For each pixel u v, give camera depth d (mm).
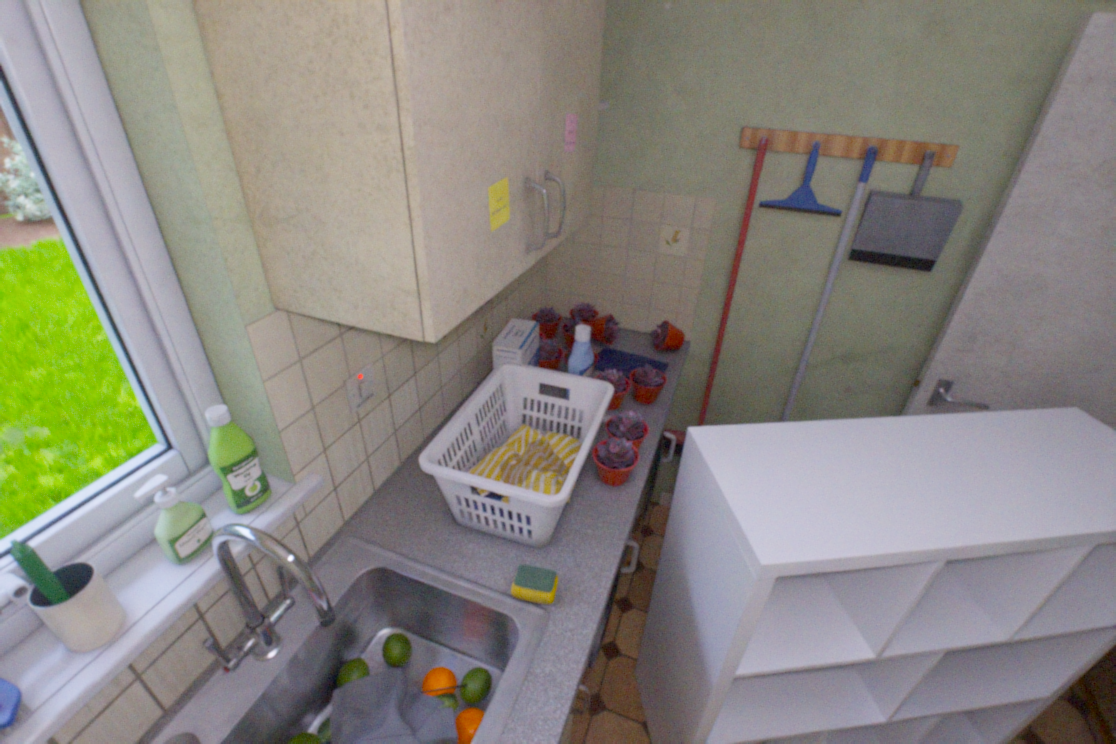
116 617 721
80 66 636
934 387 1569
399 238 697
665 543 1396
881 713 1324
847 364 1833
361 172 668
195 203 722
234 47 645
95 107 661
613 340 1959
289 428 953
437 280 739
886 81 1411
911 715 1322
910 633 1159
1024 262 1334
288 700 918
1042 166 1224
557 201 1133
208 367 900
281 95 654
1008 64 1301
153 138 690
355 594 1058
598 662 1806
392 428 1278
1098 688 1753
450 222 738
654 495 2468
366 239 719
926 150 1440
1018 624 1123
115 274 742
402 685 1004
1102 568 1240
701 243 1813
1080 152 1187
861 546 913
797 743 1421
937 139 1432
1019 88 1316
